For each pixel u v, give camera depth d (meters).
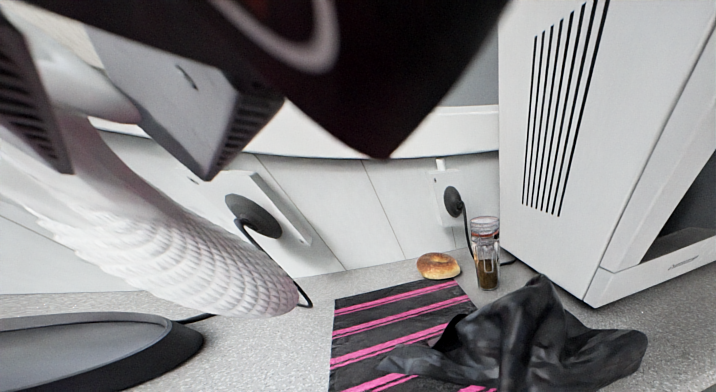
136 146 0.267
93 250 0.141
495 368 0.195
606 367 0.164
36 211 0.131
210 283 0.158
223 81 0.090
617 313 0.267
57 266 0.311
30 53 0.072
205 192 0.269
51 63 0.104
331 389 0.200
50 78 0.104
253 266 0.170
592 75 0.178
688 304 0.269
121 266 0.145
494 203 0.428
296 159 0.296
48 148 0.102
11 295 0.318
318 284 0.364
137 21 0.065
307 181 0.310
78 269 0.316
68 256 0.307
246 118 0.103
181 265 0.148
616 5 0.159
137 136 0.263
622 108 0.166
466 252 0.446
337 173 0.314
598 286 0.235
